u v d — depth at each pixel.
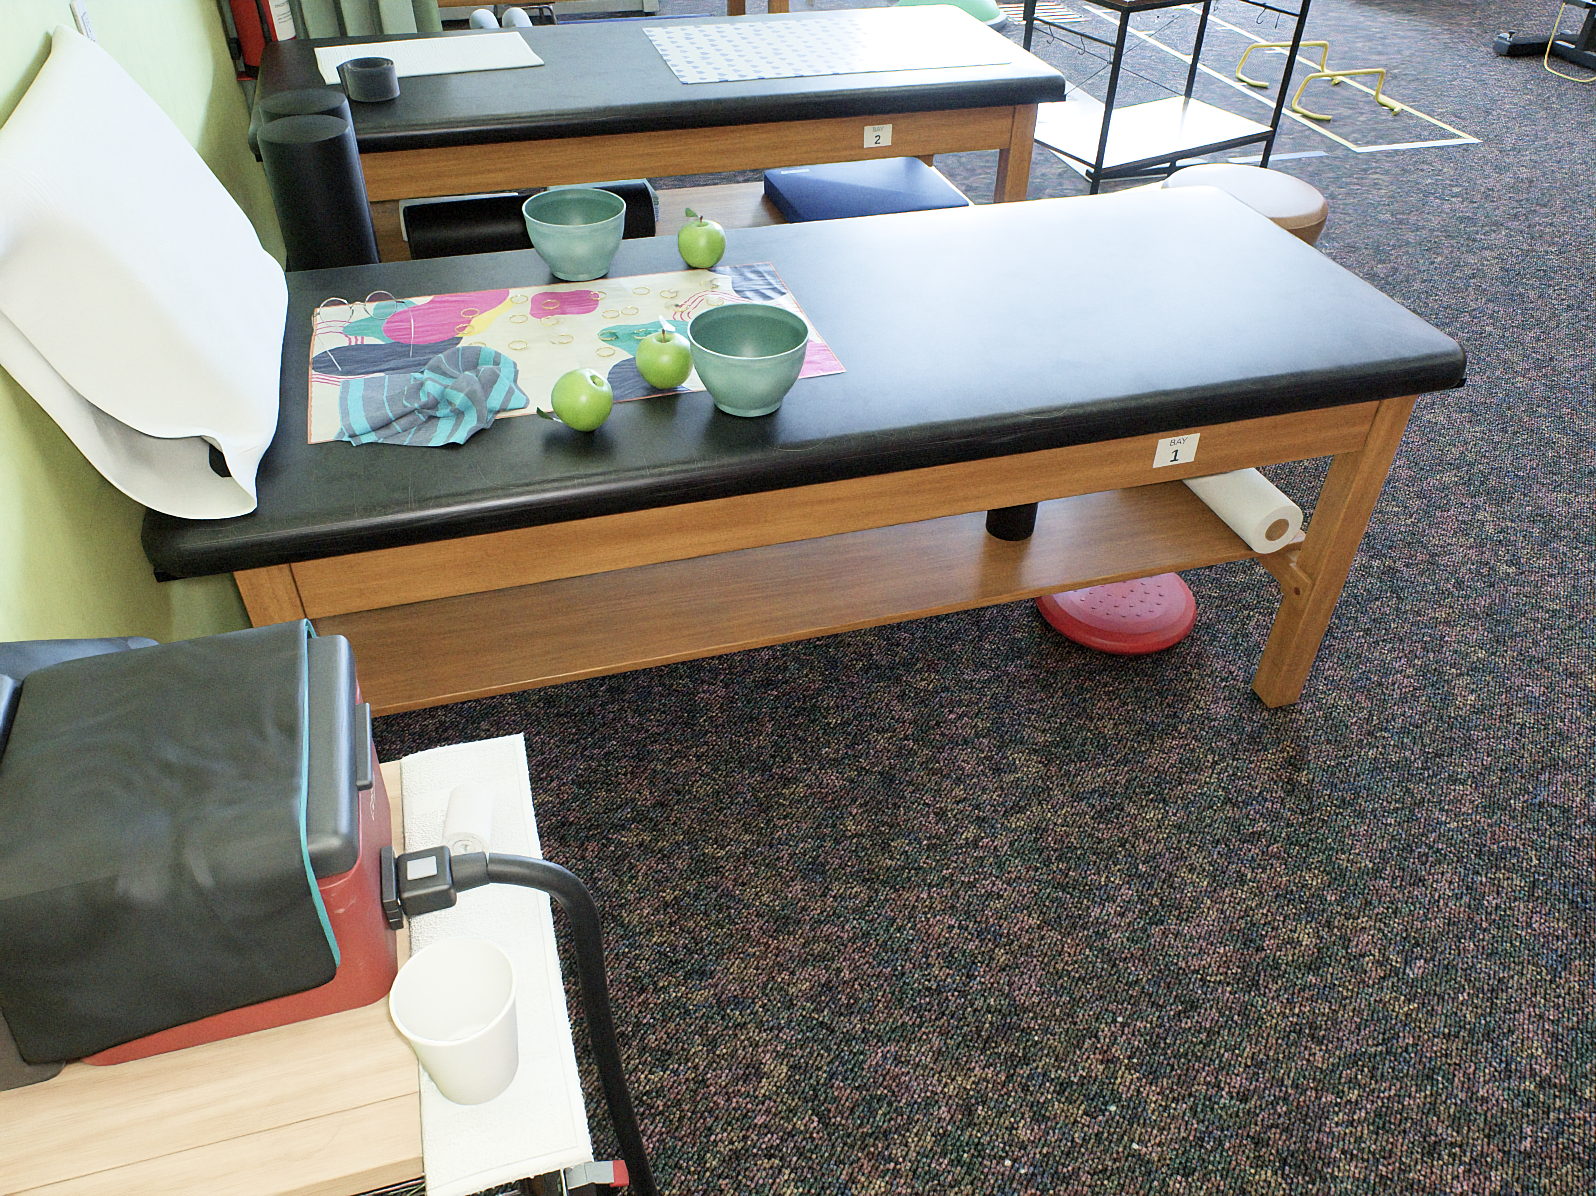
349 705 0.826
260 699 0.807
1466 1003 1.793
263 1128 0.774
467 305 1.839
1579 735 2.243
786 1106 1.646
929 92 2.805
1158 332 1.823
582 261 1.872
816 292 1.904
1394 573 2.622
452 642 1.880
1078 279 1.966
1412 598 2.555
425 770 1.005
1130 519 2.184
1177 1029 1.750
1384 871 1.984
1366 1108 1.661
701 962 1.821
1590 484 2.922
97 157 1.338
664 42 3.017
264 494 1.437
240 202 2.888
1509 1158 1.609
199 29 2.726
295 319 1.792
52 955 0.687
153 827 0.715
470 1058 0.732
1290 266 2.030
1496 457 3.009
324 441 1.528
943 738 2.200
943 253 2.035
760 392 1.547
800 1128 1.622
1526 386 3.303
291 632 0.854
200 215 1.540
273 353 1.600
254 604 1.484
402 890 0.832
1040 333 1.811
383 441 1.530
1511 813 2.089
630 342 1.756
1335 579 2.086
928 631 2.434
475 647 1.872
